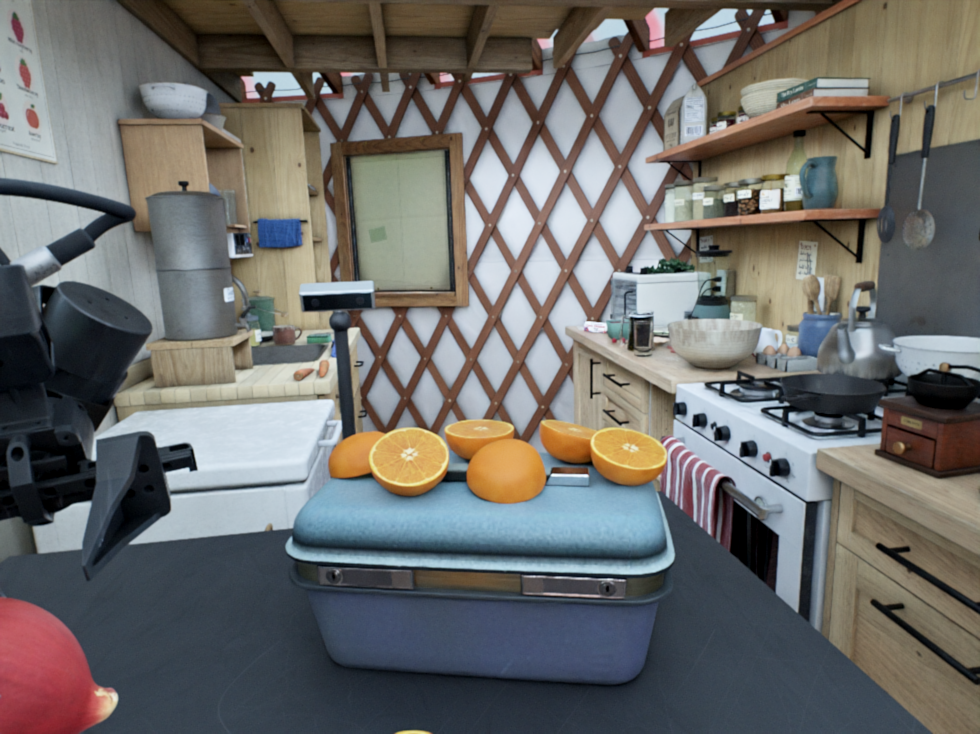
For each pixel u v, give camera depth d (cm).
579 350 290.0
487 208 361.4
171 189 204.3
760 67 233.9
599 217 331.2
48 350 37.5
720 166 267.6
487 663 54.7
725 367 189.8
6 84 141.9
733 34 285.4
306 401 188.2
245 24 266.9
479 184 360.3
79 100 175.2
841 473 111.7
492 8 220.0
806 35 206.8
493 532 51.2
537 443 377.3
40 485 36.1
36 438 36.5
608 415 237.4
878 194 179.5
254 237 303.6
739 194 220.0
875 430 127.0
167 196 182.0
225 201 252.9
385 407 406.0
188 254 186.2
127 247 200.0
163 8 237.9
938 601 97.2
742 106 223.7
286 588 72.1
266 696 54.7
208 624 65.6
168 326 191.6
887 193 167.8
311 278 310.9
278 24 248.2
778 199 204.4
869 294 168.5
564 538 50.4
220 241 192.8
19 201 145.2
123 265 196.5
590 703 52.7
